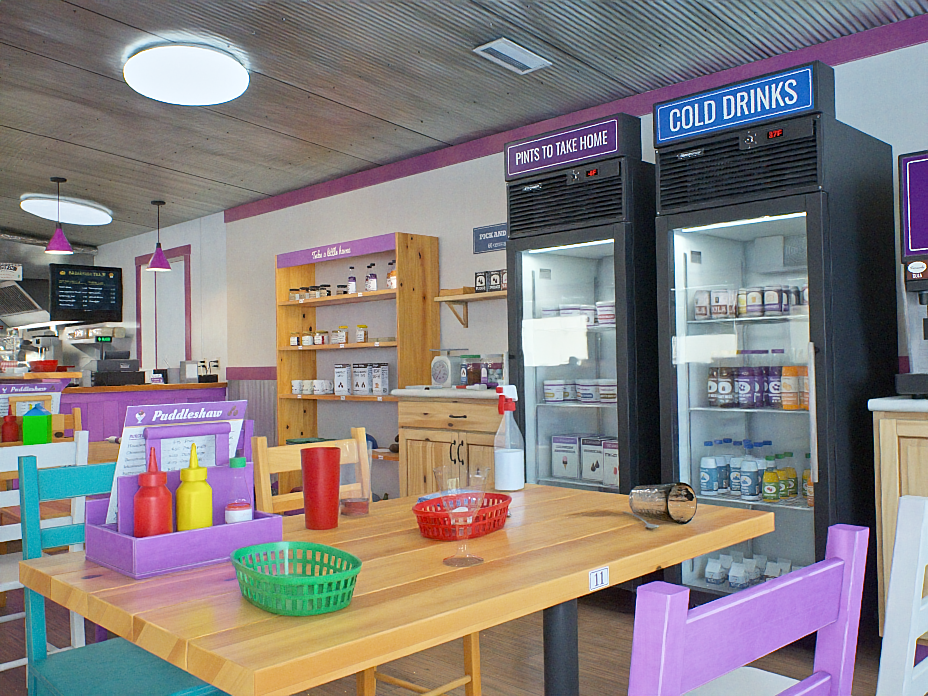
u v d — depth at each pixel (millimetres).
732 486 3332
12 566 2633
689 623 713
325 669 956
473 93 4397
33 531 1811
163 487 1348
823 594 882
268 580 1081
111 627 1155
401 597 1165
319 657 951
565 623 1809
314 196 6302
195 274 7665
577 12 3494
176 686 1619
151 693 1586
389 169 5680
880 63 3467
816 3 3316
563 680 1806
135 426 1383
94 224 7662
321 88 4453
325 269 6181
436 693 2082
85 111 5006
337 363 6076
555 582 1246
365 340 5519
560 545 1473
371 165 5749
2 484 3800
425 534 1546
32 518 1814
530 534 1571
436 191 5375
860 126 3523
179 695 1591
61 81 4545
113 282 8683
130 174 6304
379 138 5185
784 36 3592
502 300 4968
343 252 5477
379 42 3869
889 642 1112
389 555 1421
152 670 1707
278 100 4647
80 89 4646
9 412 3102
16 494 2429
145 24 3817
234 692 920
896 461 2823
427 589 1204
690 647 719
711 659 744
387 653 1020
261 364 6863
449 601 1141
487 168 5055
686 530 1581
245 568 1124
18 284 9205
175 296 9153
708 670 743
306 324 6209
